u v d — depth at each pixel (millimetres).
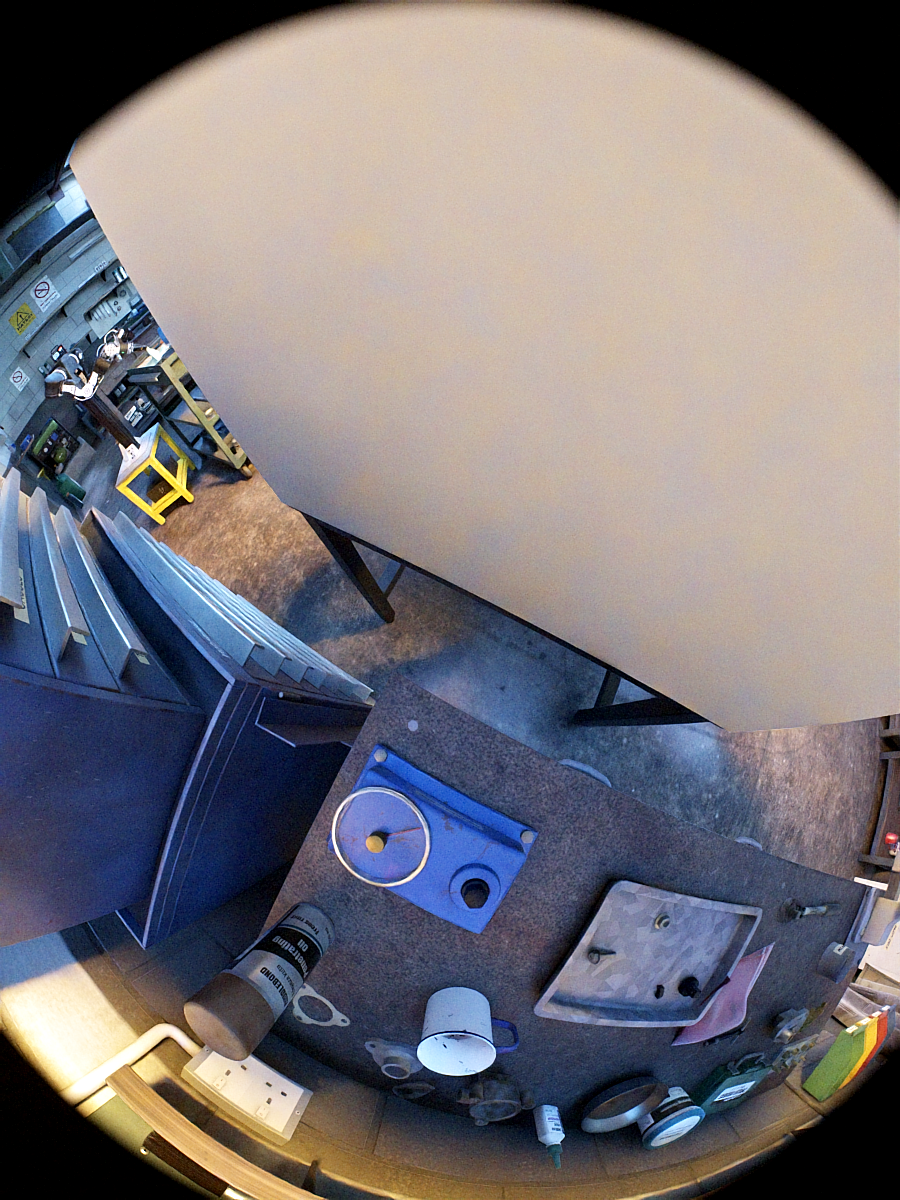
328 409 245
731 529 149
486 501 270
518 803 310
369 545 575
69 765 122
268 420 300
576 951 229
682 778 1067
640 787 1073
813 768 987
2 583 74
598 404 139
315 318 153
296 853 667
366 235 92
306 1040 198
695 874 266
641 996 212
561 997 226
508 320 119
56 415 1478
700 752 1092
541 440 182
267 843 484
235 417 321
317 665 600
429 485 290
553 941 257
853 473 66
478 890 219
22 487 893
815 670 177
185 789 249
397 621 1296
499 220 73
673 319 79
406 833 258
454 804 301
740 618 204
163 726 228
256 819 418
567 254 77
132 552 397
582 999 222
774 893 232
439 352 154
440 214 76
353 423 251
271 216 79
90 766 144
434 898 238
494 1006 230
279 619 1315
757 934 214
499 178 54
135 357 1321
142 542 419
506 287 103
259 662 428
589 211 56
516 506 256
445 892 240
